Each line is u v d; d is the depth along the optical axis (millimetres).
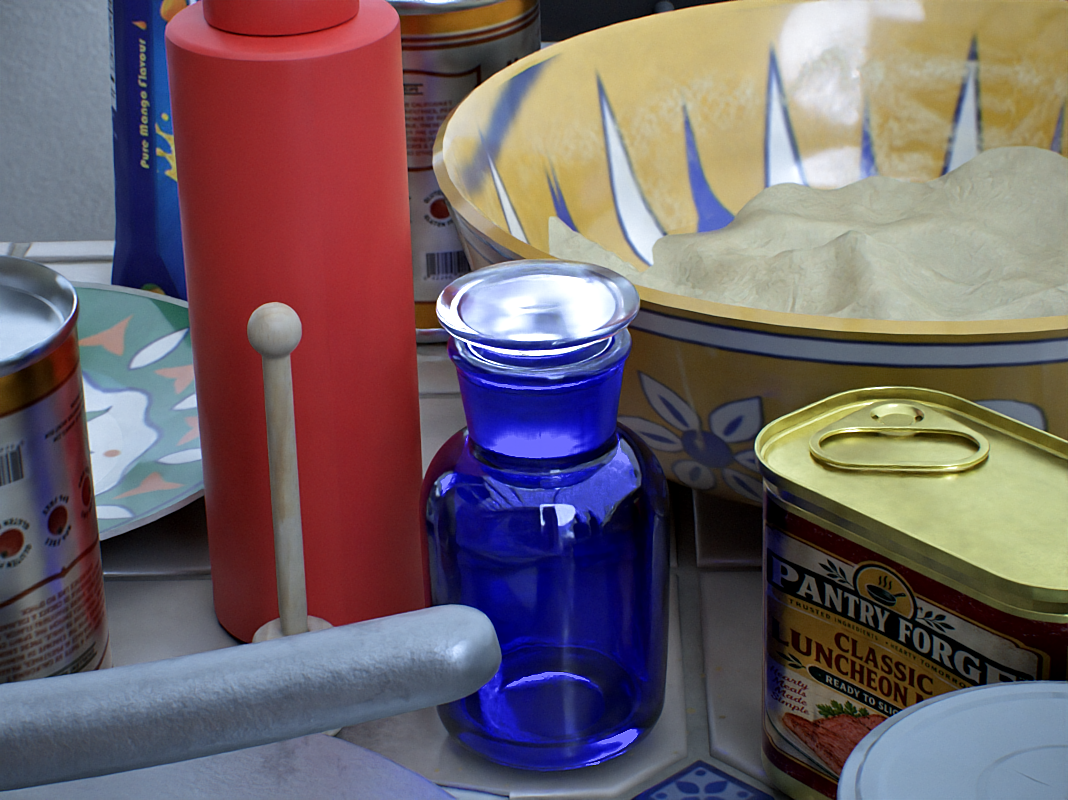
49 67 2263
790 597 631
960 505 611
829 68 894
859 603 614
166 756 506
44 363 630
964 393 674
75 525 653
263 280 674
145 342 863
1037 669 581
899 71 894
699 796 658
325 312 678
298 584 668
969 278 857
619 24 872
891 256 832
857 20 892
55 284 662
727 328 677
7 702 508
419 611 506
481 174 807
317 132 659
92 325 875
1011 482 619
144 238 890
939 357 667
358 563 709
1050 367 671
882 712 619
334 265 674
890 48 893
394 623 504
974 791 528
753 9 888
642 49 874
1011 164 886
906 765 536
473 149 805
